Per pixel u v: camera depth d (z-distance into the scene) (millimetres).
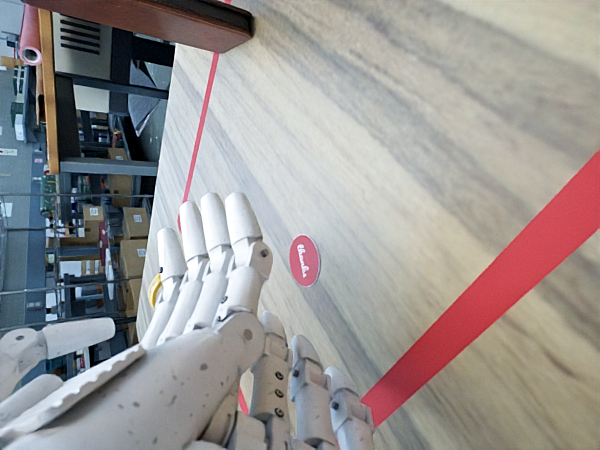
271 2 259
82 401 80
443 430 153
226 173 342
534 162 119
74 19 1208
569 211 111
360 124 188
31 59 717
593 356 108
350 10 190
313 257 226
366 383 192
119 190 3814
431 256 154
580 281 110
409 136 162
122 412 79
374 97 179
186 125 443
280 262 263
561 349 115
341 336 208
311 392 138
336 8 200
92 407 78
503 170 128
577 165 109
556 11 112
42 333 154
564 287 114
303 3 226
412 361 165
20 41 721
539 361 121
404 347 169
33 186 3875
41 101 894
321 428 122
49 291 3633
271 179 269
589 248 108
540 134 118
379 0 173
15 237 3301
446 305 149
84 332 160
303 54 228
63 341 154
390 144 171
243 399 329
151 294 353
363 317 192
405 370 169
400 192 167
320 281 223
